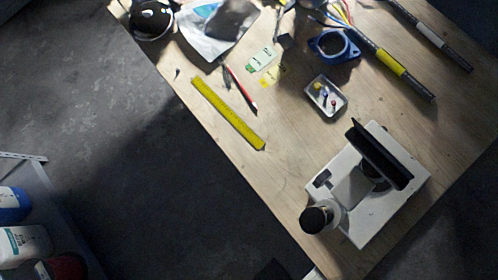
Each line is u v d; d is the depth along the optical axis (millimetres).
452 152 705
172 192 1599
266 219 1528
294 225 687
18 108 1800
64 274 1336
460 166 695
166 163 1643
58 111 1775
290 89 775
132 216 1580
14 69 1876
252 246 1498
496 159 1525
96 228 1577
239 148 744
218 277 1471
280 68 792
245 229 1522
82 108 1769
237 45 821
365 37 773
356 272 652
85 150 1697
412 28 796
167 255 1515
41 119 1769
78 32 1914
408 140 719
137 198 1603
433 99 733
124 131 1711
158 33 797
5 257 1247
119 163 1663
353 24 812
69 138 1724
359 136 438
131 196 1609
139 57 1833
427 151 709
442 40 764
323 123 745
